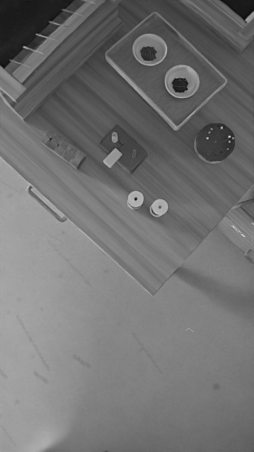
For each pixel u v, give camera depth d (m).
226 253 1.432
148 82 0.690
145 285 0.674
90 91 0.691
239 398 1.403
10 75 0.573
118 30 0.695
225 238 1.435
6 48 0.581
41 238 1.422
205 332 1.414
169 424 1.393
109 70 0.694
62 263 1.418
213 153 0.650
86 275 1.417
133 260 0.676
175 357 1.407
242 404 1.402
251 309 1.422
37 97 0.674
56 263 1.418
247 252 1.252
